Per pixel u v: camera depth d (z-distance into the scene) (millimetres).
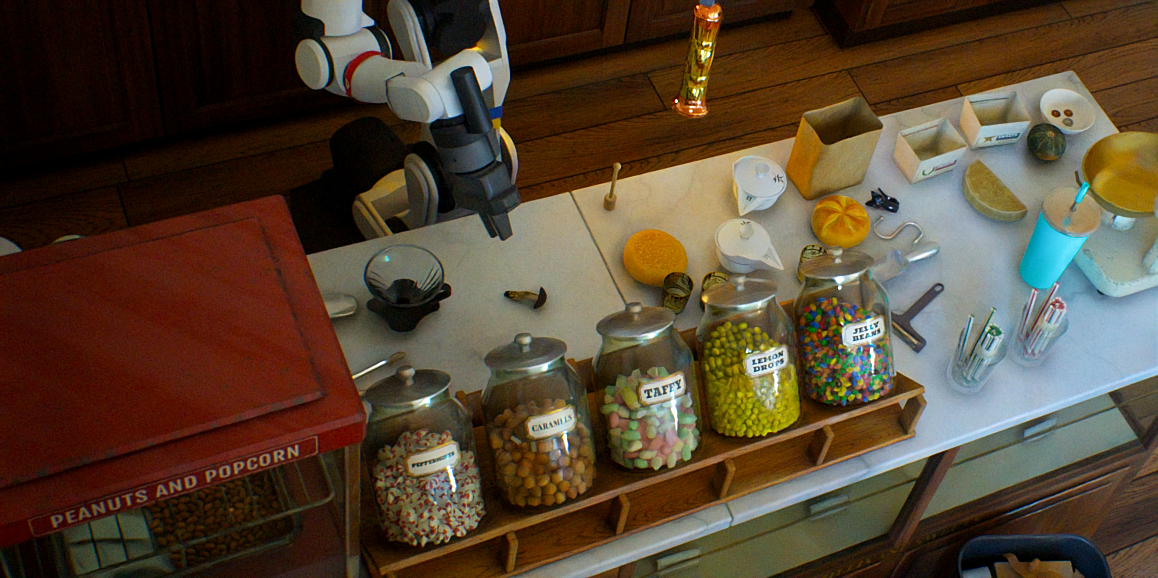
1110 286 2750
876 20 4251
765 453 2424
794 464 2422
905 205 2817
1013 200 2839
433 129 2338
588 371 2322
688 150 3992
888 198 2800
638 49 4175
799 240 2715
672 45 4210
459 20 2734
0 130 3330
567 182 3845
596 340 2501
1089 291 2782
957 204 2845
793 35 4332
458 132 2320
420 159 2938
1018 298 2738
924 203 2829
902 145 2825
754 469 2402
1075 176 2773
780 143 2846
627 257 2568
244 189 3632
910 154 2811
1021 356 2661
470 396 2241
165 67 3401
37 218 3469
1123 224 2816
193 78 3466
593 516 2297
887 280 2680
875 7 4203
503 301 2509
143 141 3622
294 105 3669
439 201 2957
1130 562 3513
